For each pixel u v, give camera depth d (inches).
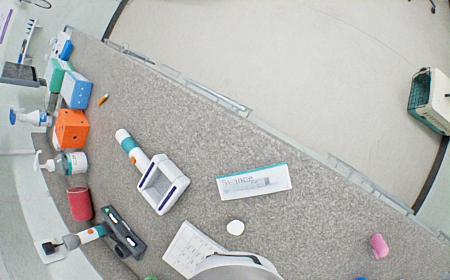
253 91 47.44
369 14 34.12
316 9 40.71
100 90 17.90
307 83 42.04
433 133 25.45
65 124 15.44
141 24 66.30
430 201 20.04
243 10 49.21
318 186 9.47
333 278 8.09
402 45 30.12
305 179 9.81
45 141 25.77
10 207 10.58
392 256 6.30
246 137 11.36
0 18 22.65
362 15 35.13
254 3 47.90
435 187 20.26
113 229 14.31
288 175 10.19
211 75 52.35
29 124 26.19
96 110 18.05
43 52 49.48
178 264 12.61
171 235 13.39
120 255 13.67
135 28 67.67
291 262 9.57
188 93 13.12
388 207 7.37
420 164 27.20
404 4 27.70
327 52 39.92
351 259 7.84
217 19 52.45
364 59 35.75
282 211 10.20
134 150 13.76
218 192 11.92
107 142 16.90
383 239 7.04
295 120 43.00
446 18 17.89
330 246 8.67
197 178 12.58
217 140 12.10
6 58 33.49
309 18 41.63
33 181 17.39
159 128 14.05
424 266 4.01
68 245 9.86
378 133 34.04
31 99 33.45
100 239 17.56
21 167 17.14
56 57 32.27
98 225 14.42
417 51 27.66
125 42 69.25
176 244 12.70
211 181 12.15
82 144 18.79
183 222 12.48
